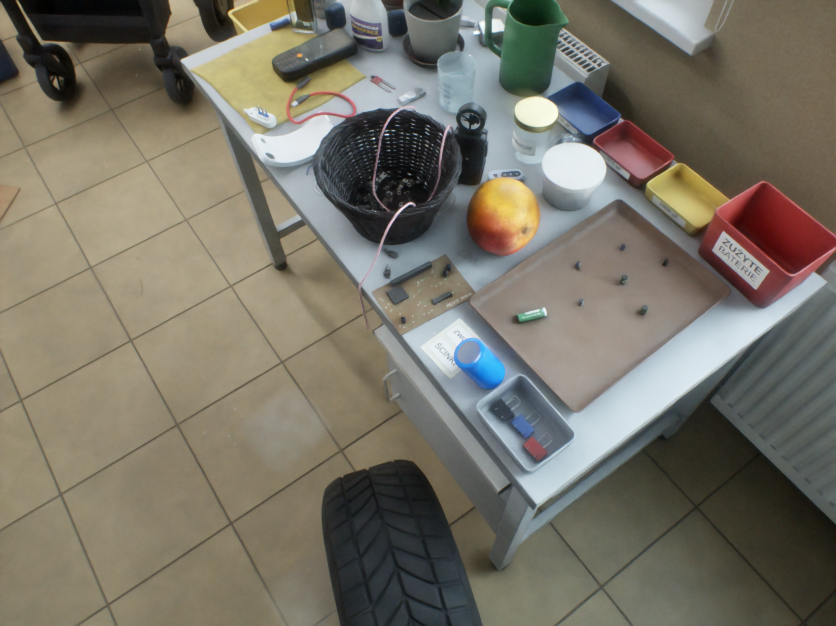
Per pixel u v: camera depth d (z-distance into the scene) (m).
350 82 1.381
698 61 1.290
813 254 1.064
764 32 1.145
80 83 2.537
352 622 0.995
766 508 1.662
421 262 1.140
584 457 0.955
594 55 1.466
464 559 1.610
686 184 1.214
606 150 1.264
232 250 2.110
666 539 1.627
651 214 1.186
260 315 1.982
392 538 1.063
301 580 1.592
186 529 1.659
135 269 2.078
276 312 1.987
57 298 2.026
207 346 1.930
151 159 2.326
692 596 1.559
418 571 1.024
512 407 0.993
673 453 1.740
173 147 2.352
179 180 2.270
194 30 2.694
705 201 1.194
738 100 1.260
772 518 1.649
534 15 1.305
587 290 1.100
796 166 1.229
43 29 2.258
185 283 2.047
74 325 1.975
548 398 1.004
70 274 2.072
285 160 1.247
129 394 1.854
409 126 1.155
